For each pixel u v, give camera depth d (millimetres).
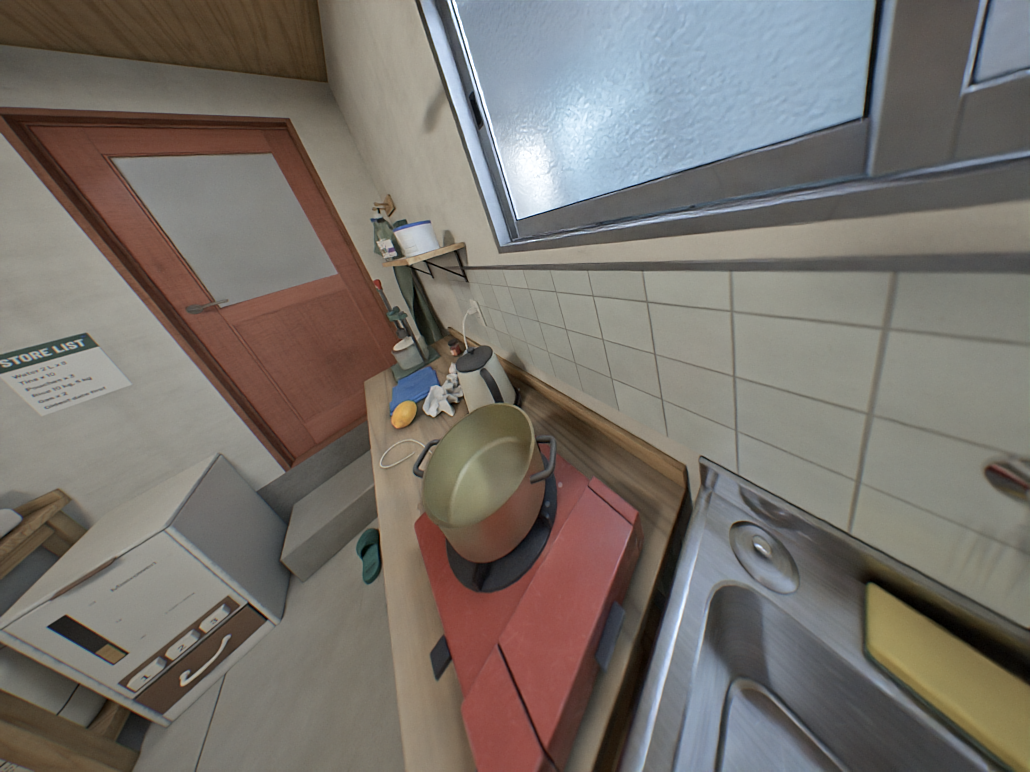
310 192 1308
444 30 495
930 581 229
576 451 542
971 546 202
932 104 150
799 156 218
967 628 217
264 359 1221
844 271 195
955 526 205
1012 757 173
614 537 326
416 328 1640
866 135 189
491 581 334
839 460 248
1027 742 174
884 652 218
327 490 1278
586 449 540
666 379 373
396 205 1242
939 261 160
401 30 553
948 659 207
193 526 843
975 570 206
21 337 802
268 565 1033
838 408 232
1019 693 189
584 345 498
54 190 829
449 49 504
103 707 773
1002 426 169
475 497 419
